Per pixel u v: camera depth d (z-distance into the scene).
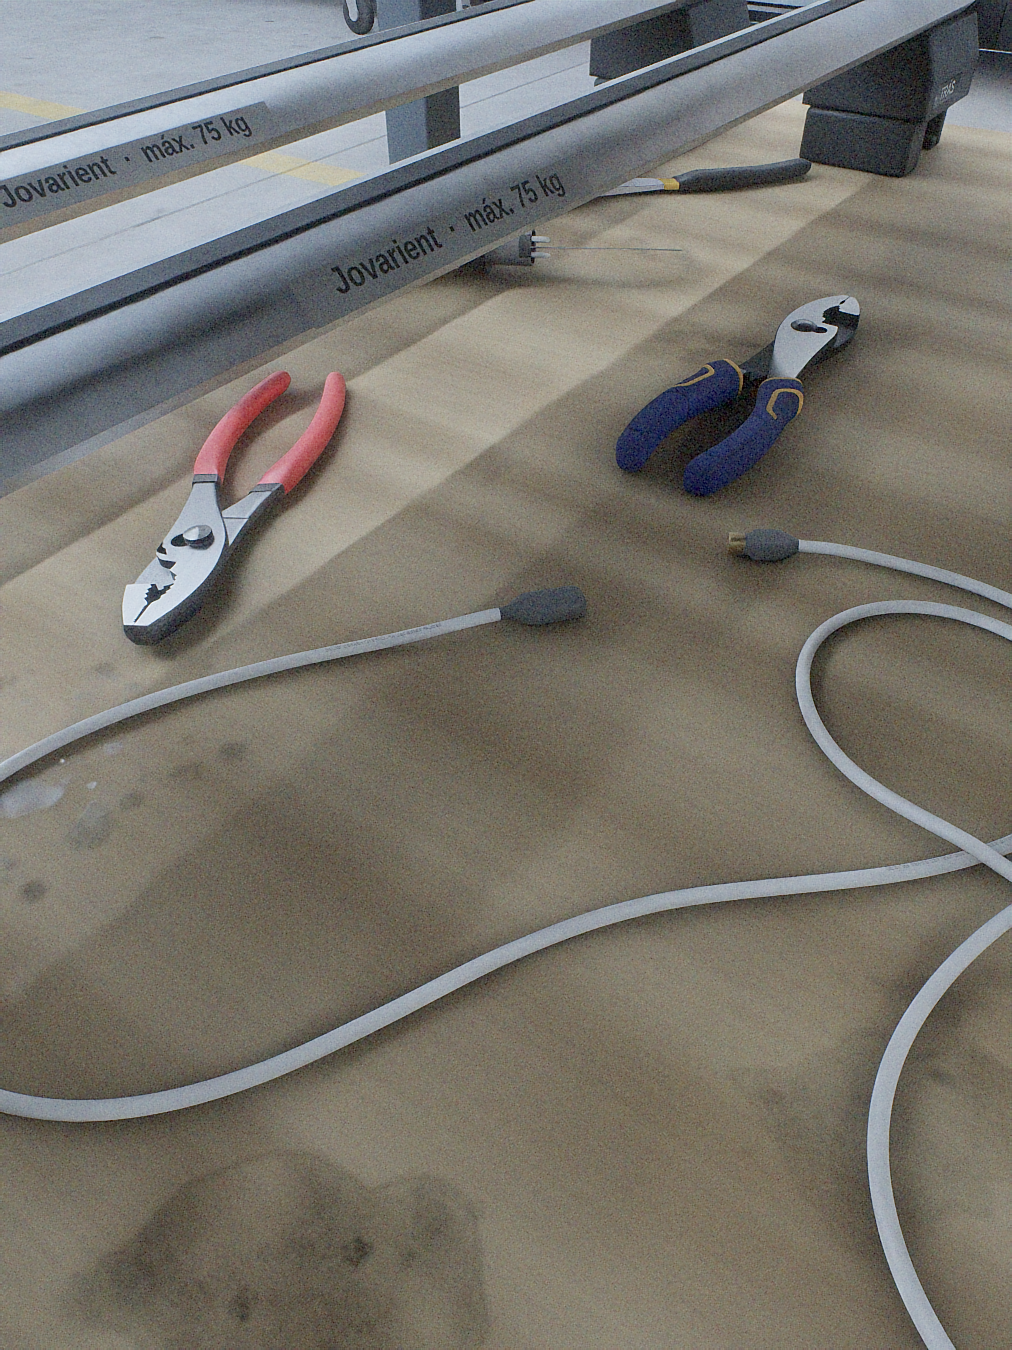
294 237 0.326
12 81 2.440
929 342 0.521
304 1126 0.226
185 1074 0.235
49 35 2.831
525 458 0.438
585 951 0.259
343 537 0.395
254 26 2.909
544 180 0.388
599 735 0.315
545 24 0.611
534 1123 0.227
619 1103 0.230
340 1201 0.215
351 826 0.289
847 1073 0.235
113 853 0.283
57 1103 0.225
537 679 0.334
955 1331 0.197
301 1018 0.246
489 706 0.325
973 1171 0.219
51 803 0.296
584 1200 0.215
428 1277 0.204
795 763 0.306
